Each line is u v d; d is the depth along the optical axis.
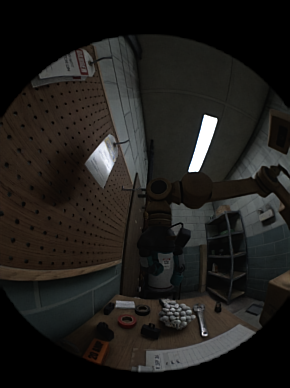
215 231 2.095
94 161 0.148
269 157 0.506
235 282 0.926
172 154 1.551
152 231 0.197
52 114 0.054
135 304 0.258
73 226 0.150
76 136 0.129
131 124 0.543
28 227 0.055
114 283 0.340
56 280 0.087
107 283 0.281
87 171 0.189
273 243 0.446
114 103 0.259
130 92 0.383
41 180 0.078
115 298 0.282
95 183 0.227
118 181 0.385
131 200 0.664
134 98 0.493
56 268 0.087
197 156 1.430
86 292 0.157
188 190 0.199
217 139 1.079
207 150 1.327
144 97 0.710
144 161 1.285
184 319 0.113
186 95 0.612
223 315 0.095
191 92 0.552
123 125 0.412
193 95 0.586
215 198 0.222
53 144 0.084
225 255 1.219
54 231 0.103
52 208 0.102
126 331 0.094
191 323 0.115
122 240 0.438
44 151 0.071
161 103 0.776
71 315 0.066
